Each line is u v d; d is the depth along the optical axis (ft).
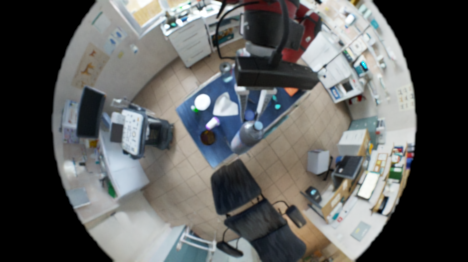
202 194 4.692
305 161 4.916
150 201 4.455
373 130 2.330
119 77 3.137
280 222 2.352
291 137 5.103
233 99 2.766
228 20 4.213
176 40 3.183
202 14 3.002
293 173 4.839
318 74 2.721
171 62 5.559
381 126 1.728
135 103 5.366
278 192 4.700
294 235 1.840
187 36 3.361
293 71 0.346
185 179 4.795
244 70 0.315
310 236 3.812
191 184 4.763
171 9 2.522
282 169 4.882
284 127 5.173
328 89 5.122
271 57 0.313
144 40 2.871
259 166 4.918
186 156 4.967
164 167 4.856
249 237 2.256
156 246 1.760
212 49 5.376
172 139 5.075
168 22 2.418
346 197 2.245
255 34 0.370
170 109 5.289
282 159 4.956
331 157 4.756
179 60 5.737
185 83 5.489
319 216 3.040
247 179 3.386
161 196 4.572
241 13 1.091
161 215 4.313
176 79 5.536
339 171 2.984
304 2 2.611
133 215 2.507
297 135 5.115
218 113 2.713
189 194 4.672
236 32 5.615
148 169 4.799
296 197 4.611
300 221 1.718
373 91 2.121
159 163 4.878
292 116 5.250
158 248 1.700
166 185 4.703
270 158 4.969
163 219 4.259
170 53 4.906
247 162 4.948
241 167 4.004
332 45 2.838
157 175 4.771
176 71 5.619
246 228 2.334
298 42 0.387
